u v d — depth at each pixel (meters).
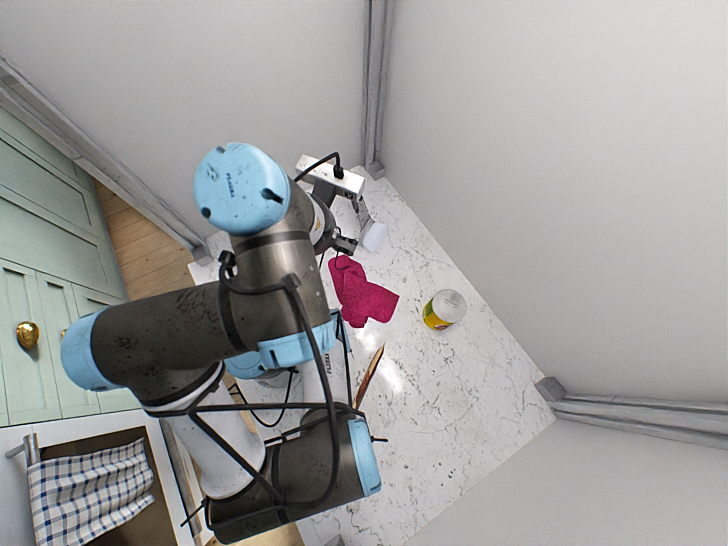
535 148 0.399
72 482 0.723
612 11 0.267
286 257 0.199
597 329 0.459
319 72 0.562
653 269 0.345
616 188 0.336
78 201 1.551
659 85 0.264
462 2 0.387
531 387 0.640
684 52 0.242
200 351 0.194
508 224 0.514
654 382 0.418
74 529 0.682
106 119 0.442
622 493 0.367
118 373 0.188
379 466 0.583
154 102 0.457
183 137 0.525
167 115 0.482
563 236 0.429
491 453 0.593
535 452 0.554
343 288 0.723
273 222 0.197
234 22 0.428
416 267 0.747
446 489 0.570
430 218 0.745
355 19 0.517
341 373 0.418
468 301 0.713
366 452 0.285
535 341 0.615
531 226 0.471
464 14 0.393
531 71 0.354
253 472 0.235
